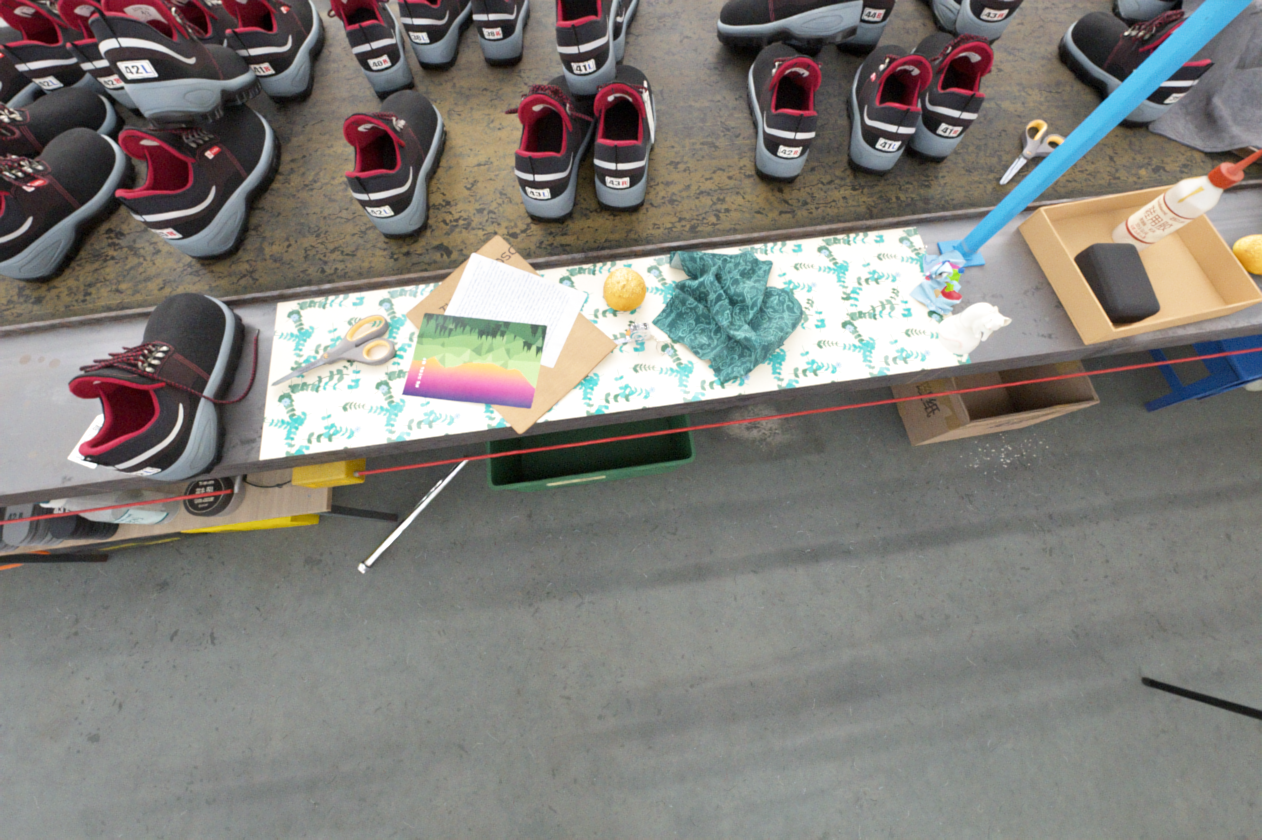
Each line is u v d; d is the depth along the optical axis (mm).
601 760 1143
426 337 670
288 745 1148
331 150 789
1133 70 777
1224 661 1213
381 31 738
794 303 675
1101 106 484
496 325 676
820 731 1164
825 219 747
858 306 695
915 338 678
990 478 1372
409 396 646
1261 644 1226
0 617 1234
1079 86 851
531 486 1185
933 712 1178
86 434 626
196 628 1232
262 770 1130
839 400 1449
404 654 1216
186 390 576
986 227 657
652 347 671
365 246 727
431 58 819
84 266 714
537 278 697
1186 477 1375
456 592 1266
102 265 715
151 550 1295
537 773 1133
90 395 525
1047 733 1162
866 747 1153
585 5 713
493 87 838
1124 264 666
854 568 1290
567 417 637
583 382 654
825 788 1125
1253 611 1253
